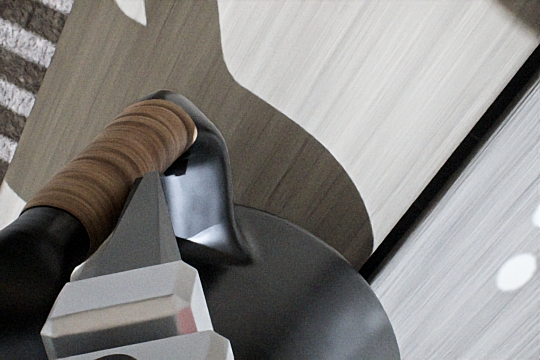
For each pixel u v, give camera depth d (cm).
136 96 29.8
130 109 20.6
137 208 16.7
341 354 22.5
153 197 17.1
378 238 28.9
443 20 24.7
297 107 27.7
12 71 108.9
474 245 27.6
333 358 22.2
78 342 11.8
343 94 26.9
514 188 26.2
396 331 30.2
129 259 14.4
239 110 28.5
